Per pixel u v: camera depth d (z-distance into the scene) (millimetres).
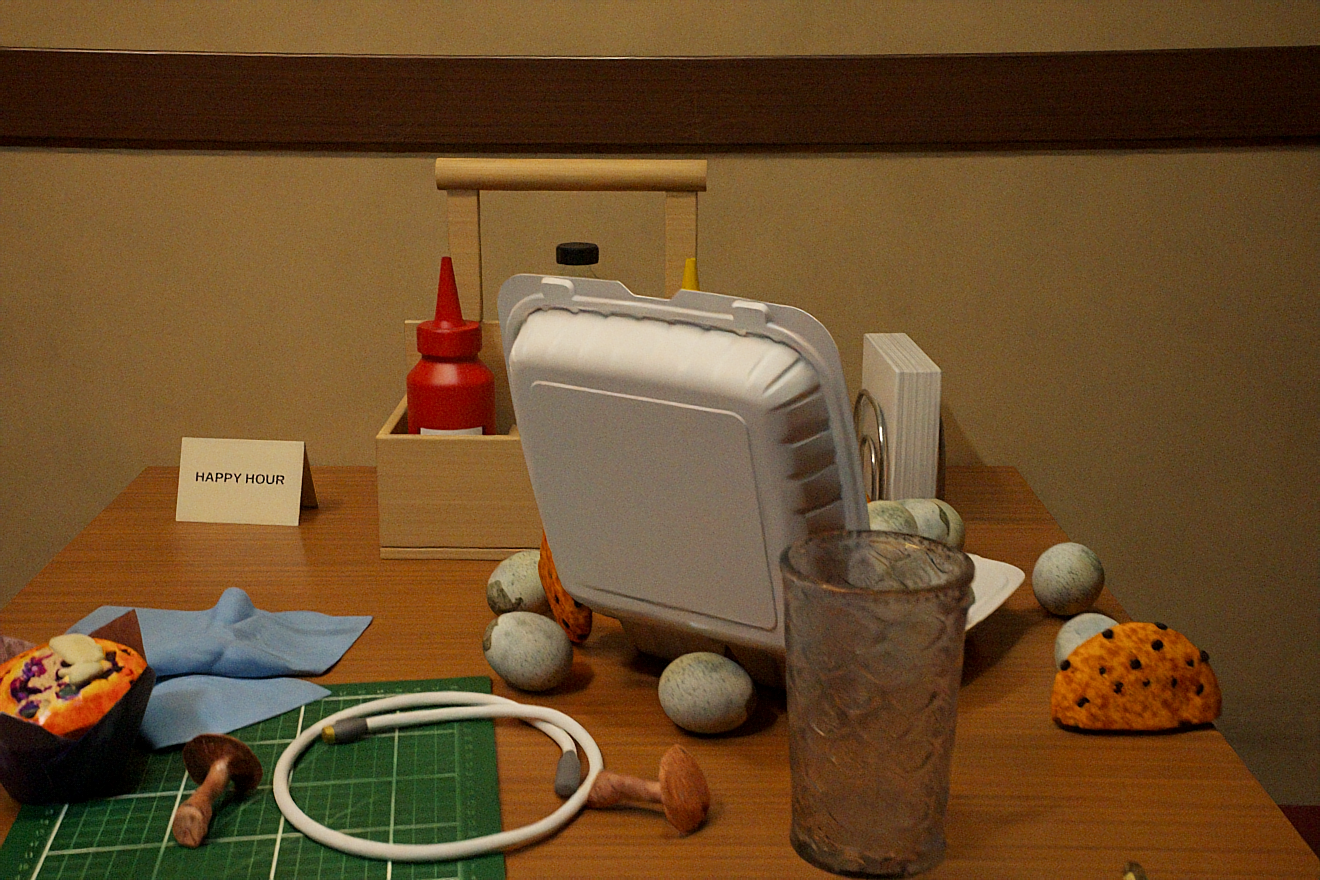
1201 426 1374
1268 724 1444
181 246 1334
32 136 1304
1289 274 1341
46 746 795
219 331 1352
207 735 804
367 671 974
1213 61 1289
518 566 1031
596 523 882
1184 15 1287
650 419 821
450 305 1146
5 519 1395
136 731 829
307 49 1293
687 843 783
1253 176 1320
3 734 790
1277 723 1444
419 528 1151
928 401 1177
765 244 1333
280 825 795
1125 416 1371
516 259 1336
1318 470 1384
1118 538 1400
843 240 1332
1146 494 1389
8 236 1332
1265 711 1441
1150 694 890
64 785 810
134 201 1325
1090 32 1290
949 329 1352
